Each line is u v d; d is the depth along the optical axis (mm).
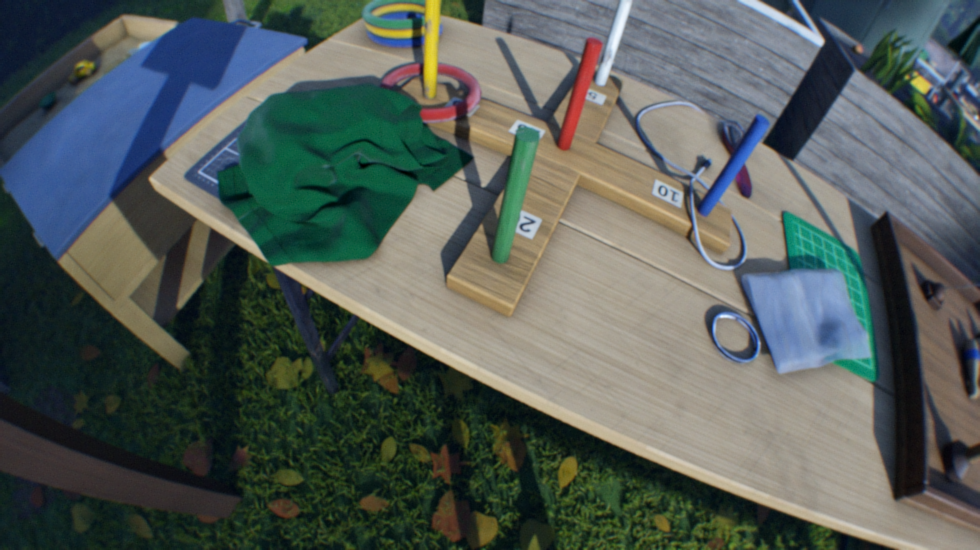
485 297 389
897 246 474
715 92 1731
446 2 2441
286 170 402
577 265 441
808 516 312
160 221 787
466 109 513
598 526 944
